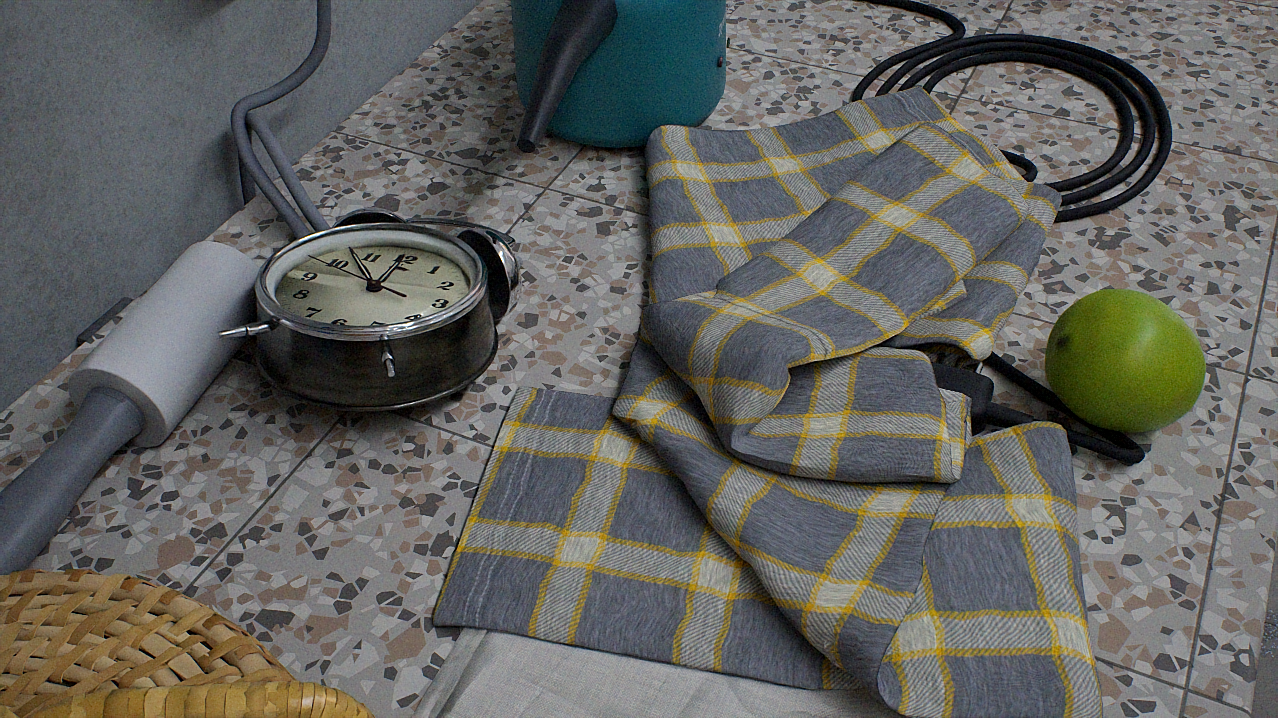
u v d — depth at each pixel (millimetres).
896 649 505
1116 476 600
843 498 571
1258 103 829
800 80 864
